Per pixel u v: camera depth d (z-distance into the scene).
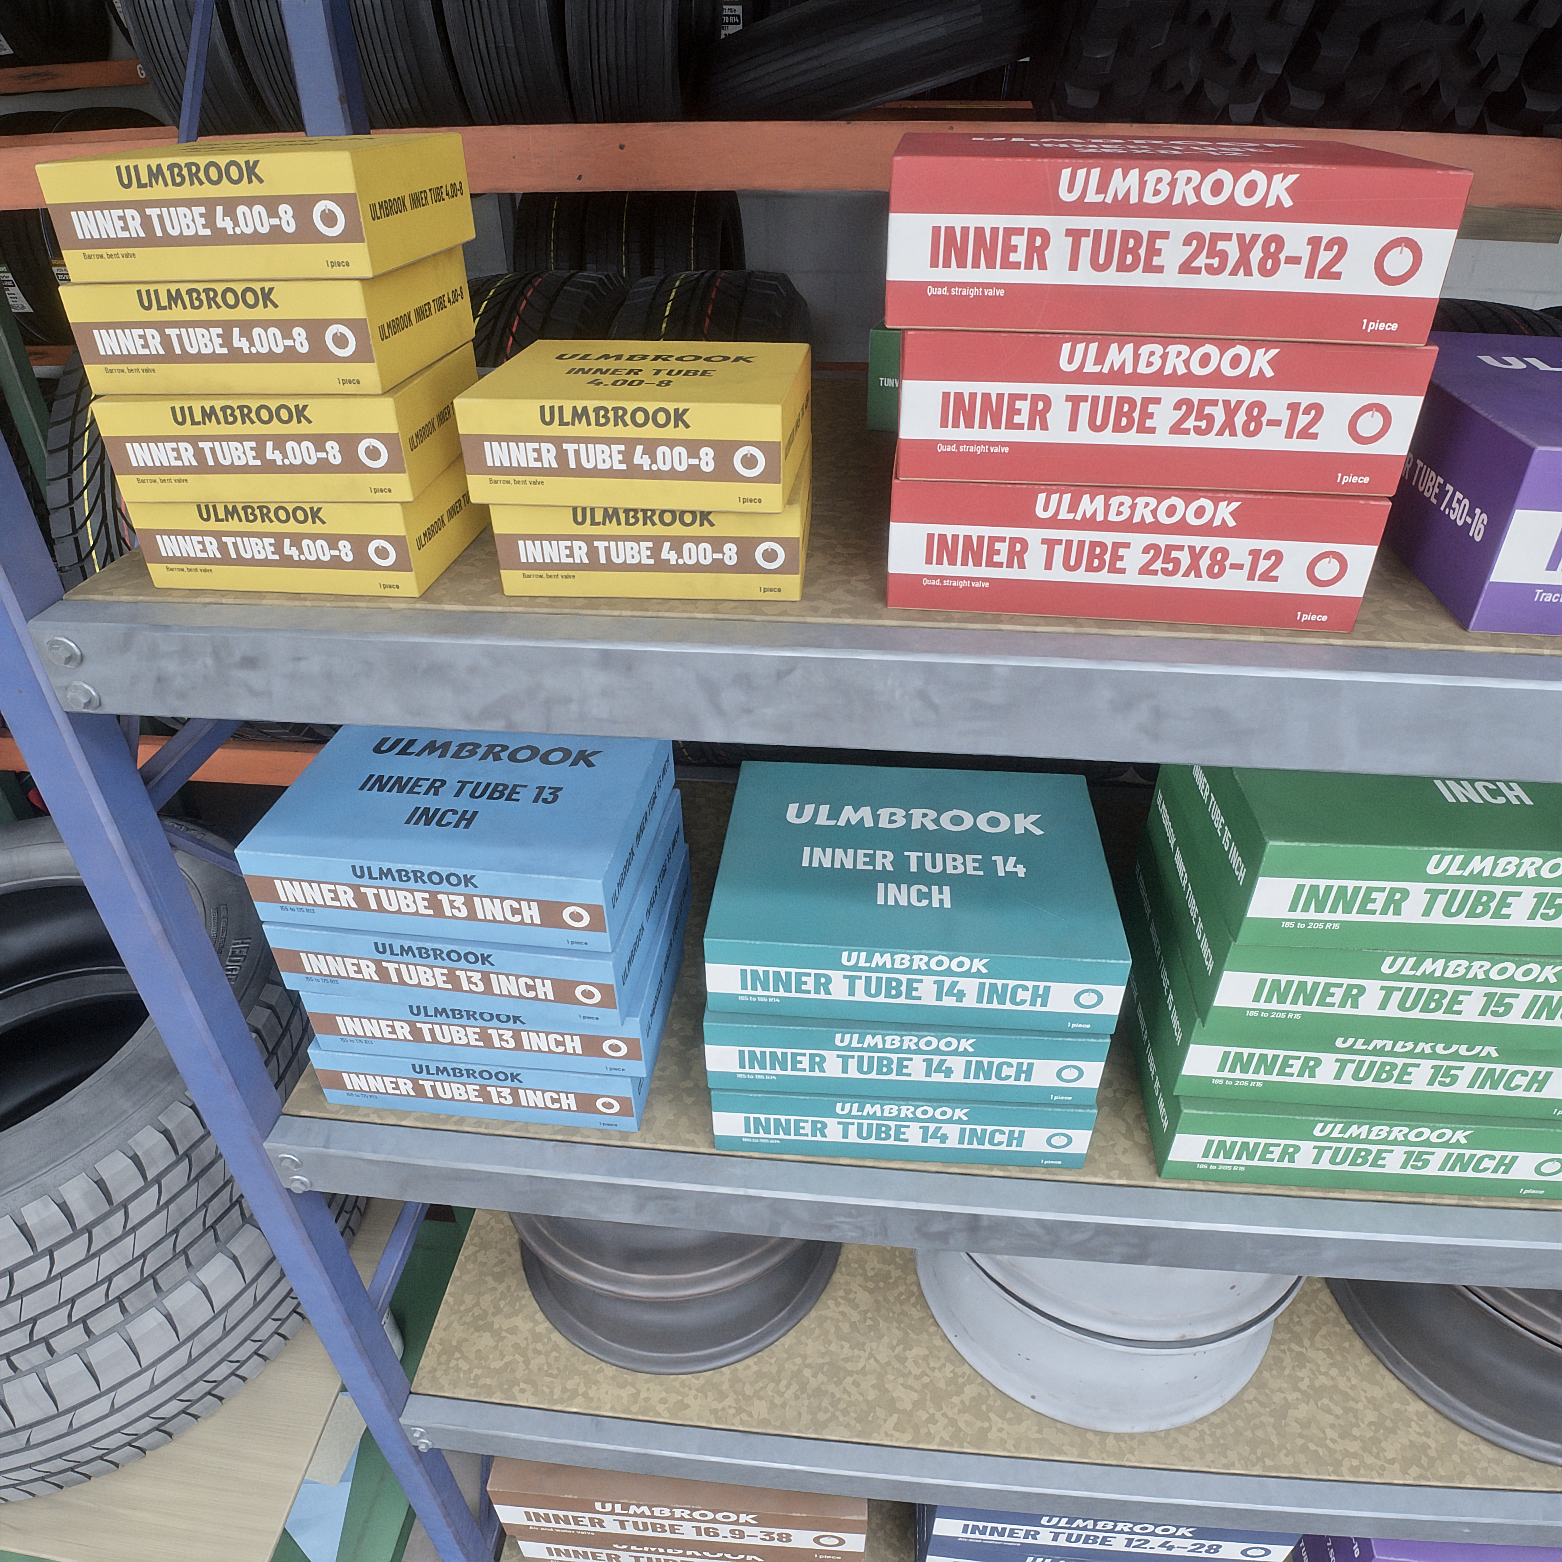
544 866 0.638
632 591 0.524
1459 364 0.559
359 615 0.517
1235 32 0.866
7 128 2.875
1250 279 0.410
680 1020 0.853
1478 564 0.482
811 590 0.533
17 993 1.194
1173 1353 0.898
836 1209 0.725
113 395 0.490
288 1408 1.032
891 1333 1.076
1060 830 0.736
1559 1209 0.700
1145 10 0.875
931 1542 1.137
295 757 1.487
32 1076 1.348
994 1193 0.721
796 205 3.336
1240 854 0.592
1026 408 0.451
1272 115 1.013
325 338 0.463
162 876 0.638
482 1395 1.026
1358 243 0.397
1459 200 0.384
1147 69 0.929
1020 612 0.505
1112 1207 0.710
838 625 0.502
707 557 0.511
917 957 0.642
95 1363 0.888
